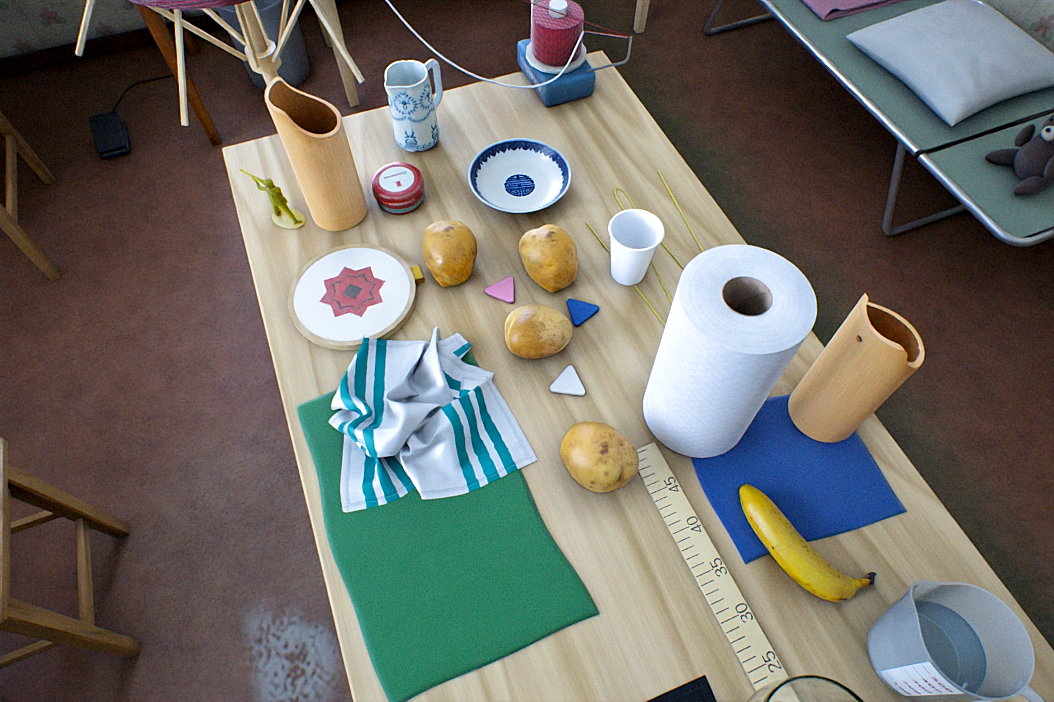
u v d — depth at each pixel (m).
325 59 2.399
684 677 0.652
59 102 2.276
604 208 0.973
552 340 0.798
